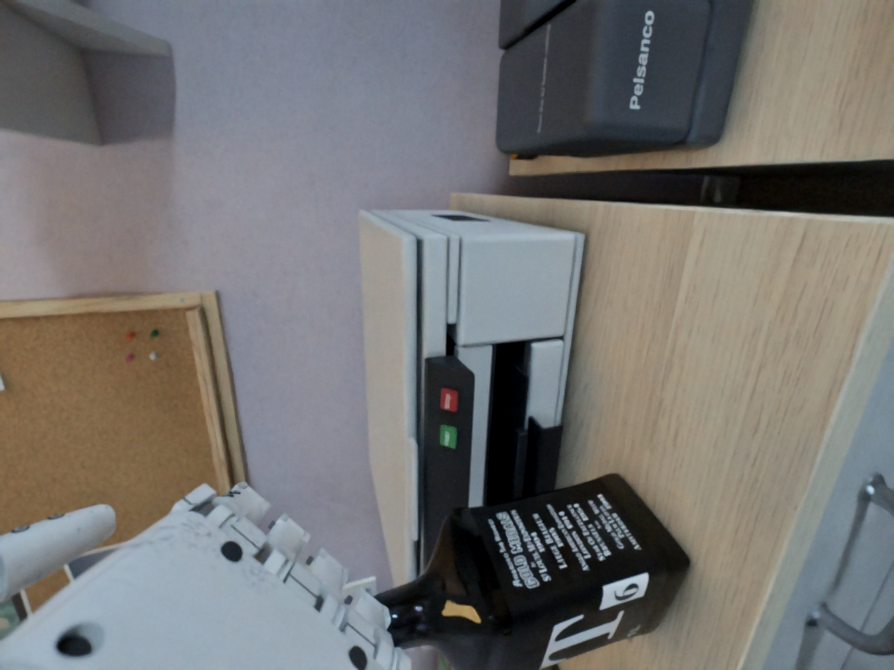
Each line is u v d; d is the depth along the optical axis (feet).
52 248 1.925
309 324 2.412
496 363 1.417
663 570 0.886
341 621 0.360
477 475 1.314
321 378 2.538
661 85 1.020
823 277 0.633
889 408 0.808
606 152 1.431
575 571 0.860
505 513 0.973
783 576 0.747
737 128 1.111
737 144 1.114
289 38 1.958
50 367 2.038
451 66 2.218
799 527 0.708
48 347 2.009
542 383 1.271
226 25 1.871
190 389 2.279
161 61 1.839
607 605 0.865
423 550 1.335
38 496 2.206
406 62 2.144
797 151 0.978
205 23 1.846
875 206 2.298
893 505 0.837
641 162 1.444
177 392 2.262
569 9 1.048
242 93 1.968
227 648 0.244
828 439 0.647
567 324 1.244
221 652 0.239
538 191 2.602
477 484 1.326
